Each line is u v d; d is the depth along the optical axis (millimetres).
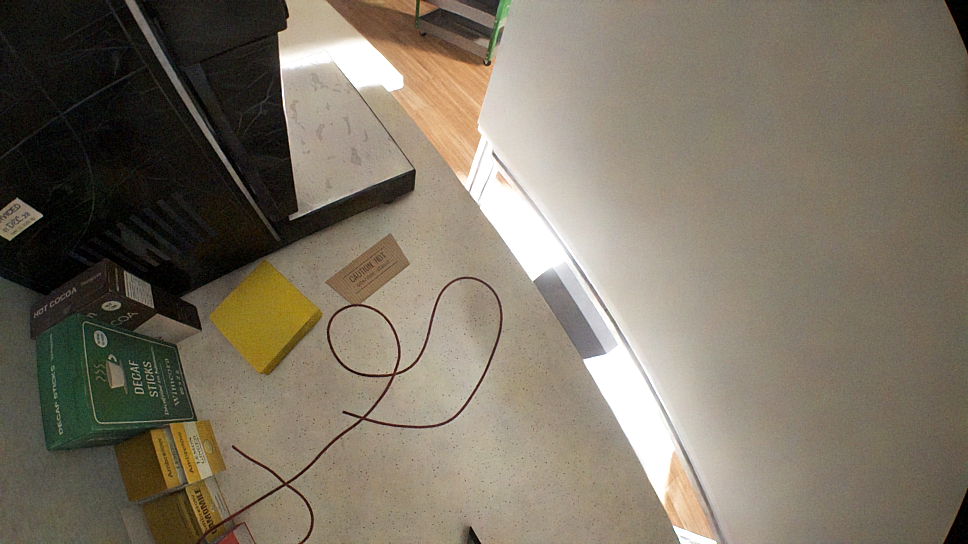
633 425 923
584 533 317
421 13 2374
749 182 221
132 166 213
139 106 178
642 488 336
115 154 194
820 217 162
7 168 139
